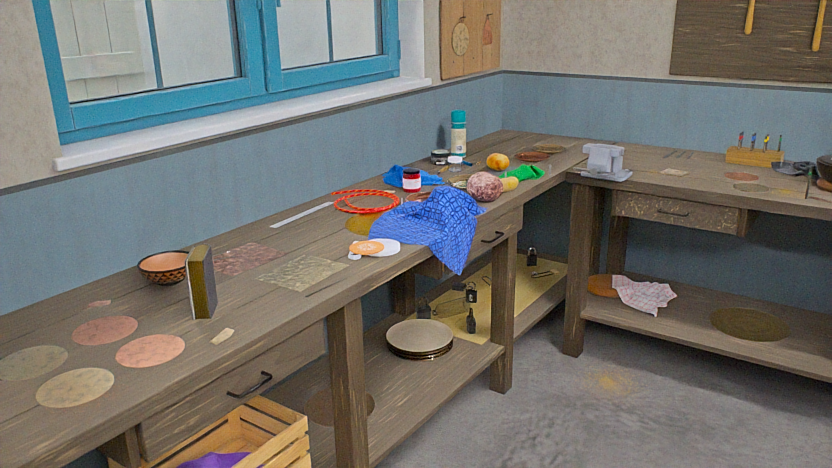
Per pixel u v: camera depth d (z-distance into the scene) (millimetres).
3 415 1272
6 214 1639
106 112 1909
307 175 2461
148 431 1349
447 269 2198
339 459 2020
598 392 2785
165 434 1385
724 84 2915
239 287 1785
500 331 2700
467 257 2283
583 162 2898
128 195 1894
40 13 1720
